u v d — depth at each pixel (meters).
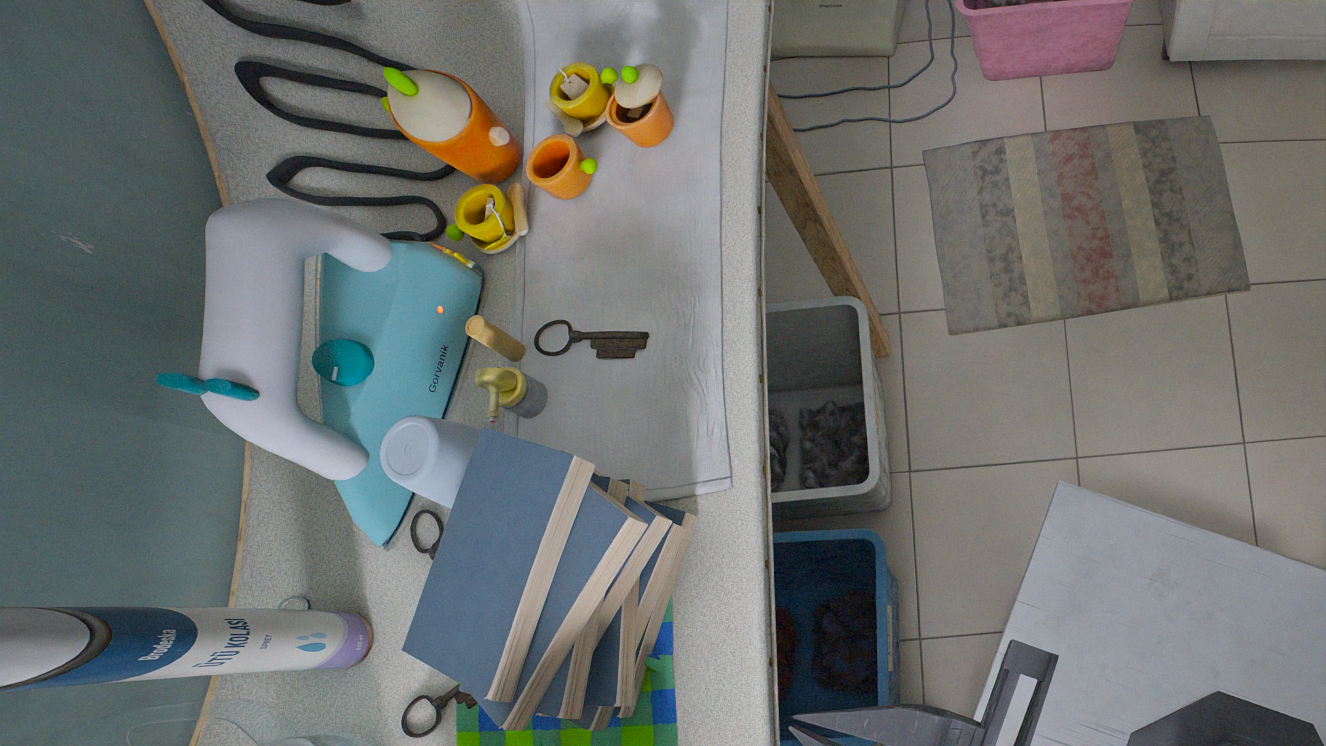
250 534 0.702
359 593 0.693
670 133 0.761
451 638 0.539
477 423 0.718
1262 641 0.721
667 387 0.720
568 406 0.718
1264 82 1.749
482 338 0.664
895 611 1.509
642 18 0.784
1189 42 1.627
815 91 1.749
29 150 0.698
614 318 0.730
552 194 0.728
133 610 0.570
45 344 0.666
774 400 1.633
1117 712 0.712
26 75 0.715
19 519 0.641
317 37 0.770
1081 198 1.697
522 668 0.546
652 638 0.678
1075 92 1.744
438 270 0.680
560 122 0.766
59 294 0.678
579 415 0.716
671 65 0.775
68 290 0.681
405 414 0.670
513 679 0.538
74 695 0.648
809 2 1.705
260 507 0.706
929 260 1.683
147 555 0.672
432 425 0.601
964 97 1.743
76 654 0.547
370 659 0.684
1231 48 1.649
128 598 0.664
